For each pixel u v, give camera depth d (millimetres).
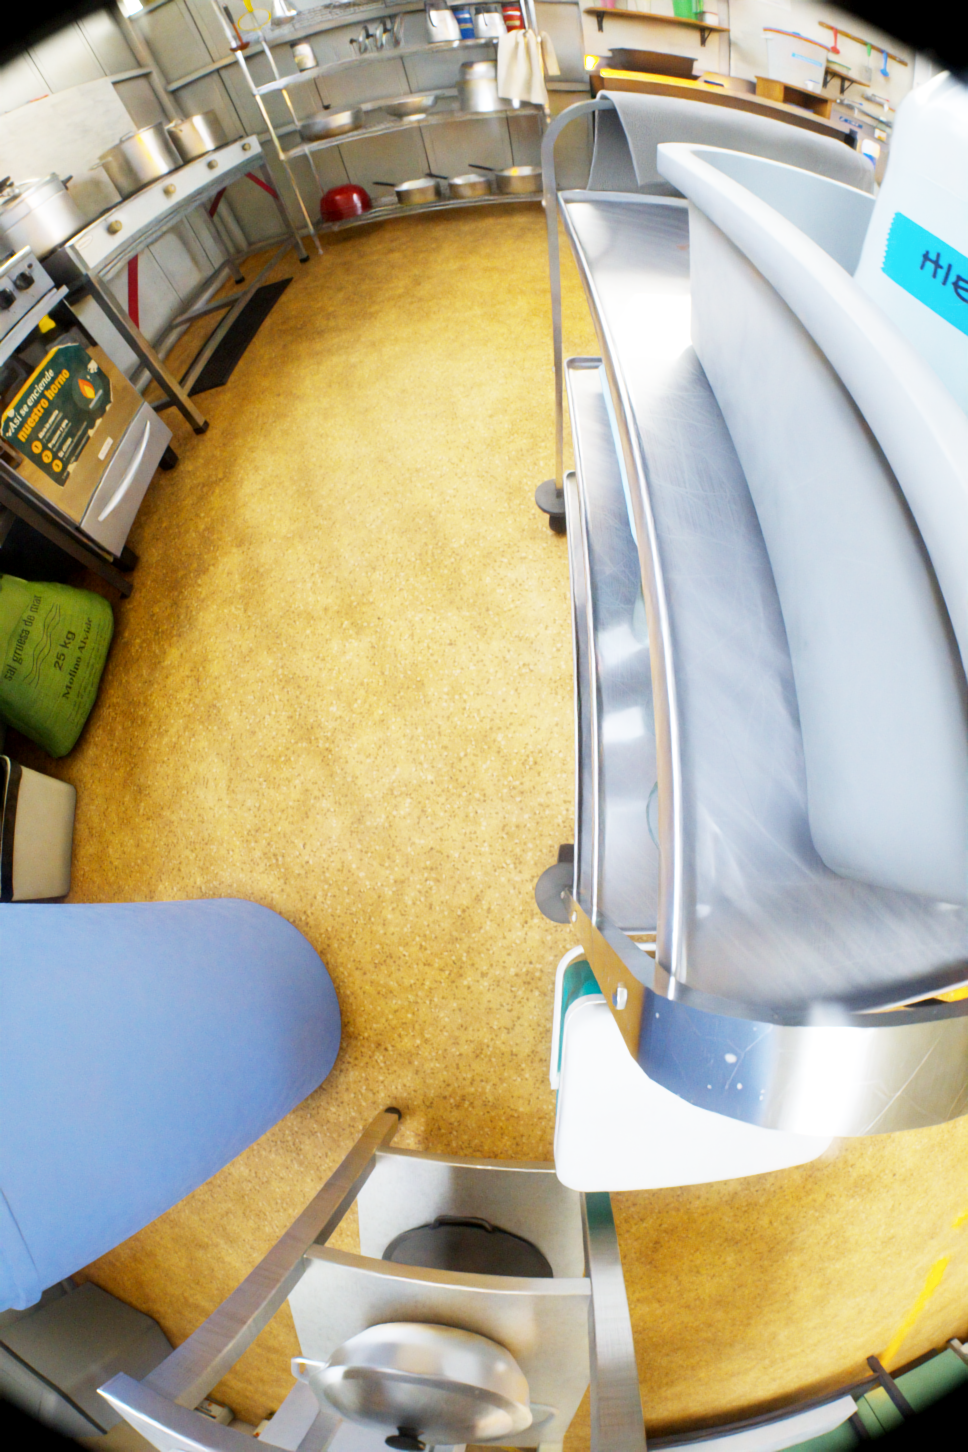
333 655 1006
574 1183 417
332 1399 156
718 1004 105
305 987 744
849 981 146
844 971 148
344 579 1051
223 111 827
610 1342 199
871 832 113
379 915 862
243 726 997
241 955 654
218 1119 424
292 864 908
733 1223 584
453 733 928
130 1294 599
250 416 1284
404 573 1032
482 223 1553
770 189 123
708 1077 94
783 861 164
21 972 303
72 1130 235
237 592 1091
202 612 1094
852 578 116
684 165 97
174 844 954
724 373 189
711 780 176
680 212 311
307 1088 684
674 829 162
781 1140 388
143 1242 680
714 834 171
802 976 151
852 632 120
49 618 885
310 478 1154
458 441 1116
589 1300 277
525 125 1155
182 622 1098
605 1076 452
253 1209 713
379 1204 567
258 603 1072
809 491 134
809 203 122
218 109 801
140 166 611
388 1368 190
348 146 1262
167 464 1257
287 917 883
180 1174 336
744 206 79
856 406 89
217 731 1004
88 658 1015
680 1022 109
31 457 723
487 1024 787
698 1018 102
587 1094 448
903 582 89
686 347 238
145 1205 271
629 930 398
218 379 1393
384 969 836
